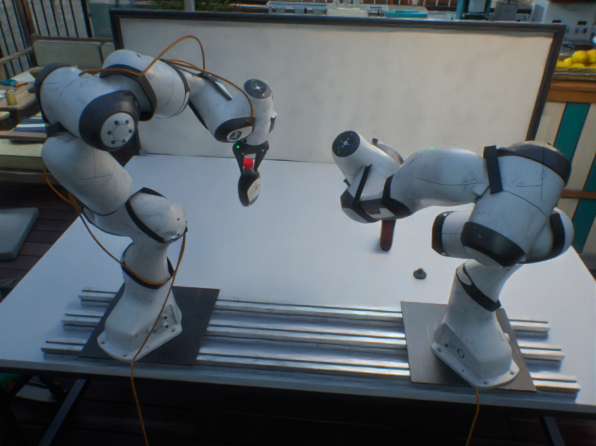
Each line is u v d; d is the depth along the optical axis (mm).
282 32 2050
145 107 971
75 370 1279
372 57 2072
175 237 1132
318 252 1711
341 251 1718
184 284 1550
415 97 2142
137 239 1132
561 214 832
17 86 4419
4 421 1439
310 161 2338
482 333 1183
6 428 1457
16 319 1404
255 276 1591
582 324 1429
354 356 1309
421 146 2255
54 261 1639
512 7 4141
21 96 4204
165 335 1284
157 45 2117
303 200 2022
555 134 2275
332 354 1313
